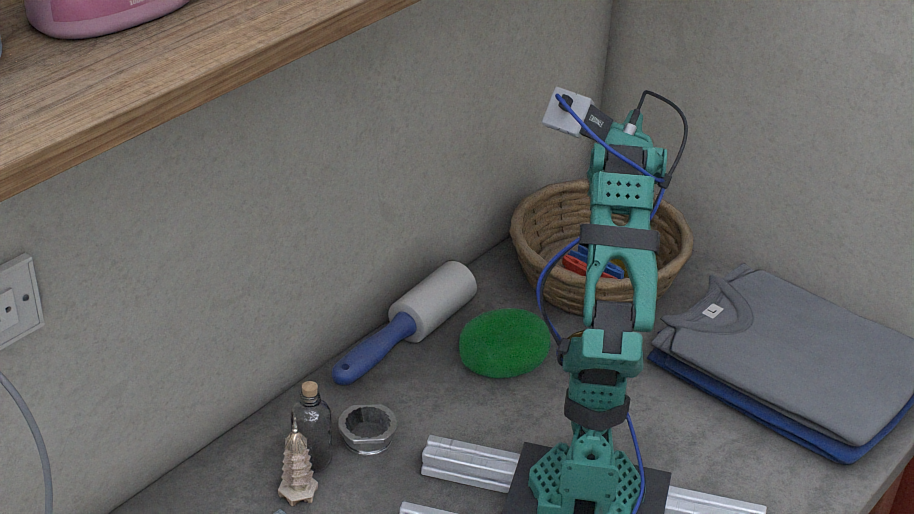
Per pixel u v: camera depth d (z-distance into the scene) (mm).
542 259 1487
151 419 1257
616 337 1102
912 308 1529
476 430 1367
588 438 1208
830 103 1480
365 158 1353
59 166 748
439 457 1292
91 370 1164
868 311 1572
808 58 1473
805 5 1445
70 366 1141
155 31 850
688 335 1446
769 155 1566
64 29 826
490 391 1416
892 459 1353
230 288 1269
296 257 1331
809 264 1599
